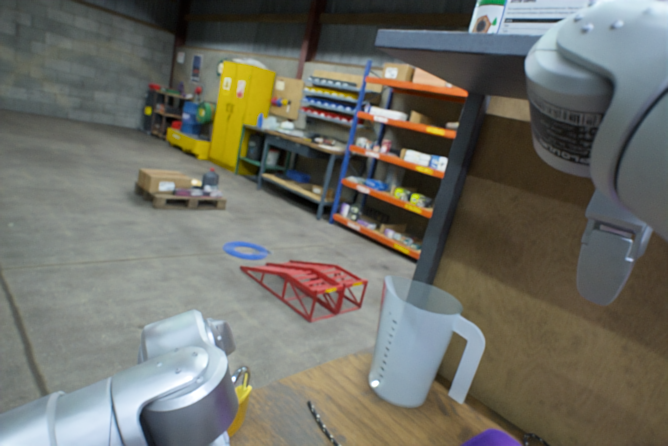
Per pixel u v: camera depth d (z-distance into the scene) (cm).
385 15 540.7
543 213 58.1
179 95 876.1
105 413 22.8
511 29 42.3
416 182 498.0
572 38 13.5
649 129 10.8
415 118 442.9
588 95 12.8
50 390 159.9
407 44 43.1
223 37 837.7
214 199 451.6
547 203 57.7
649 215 11.6
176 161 679.8
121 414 22.8
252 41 763.7
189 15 916.3
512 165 60.9
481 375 64.9
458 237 67.2
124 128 909.7
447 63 45.0
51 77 810.7
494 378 63.5
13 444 20.9
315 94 590.1
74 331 197.6
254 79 660.3
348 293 320.4
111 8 858.0
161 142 840.8
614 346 52.5
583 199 54.6
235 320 242.2
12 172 413.9
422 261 69.4
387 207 529.2
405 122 437.8
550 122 14.7
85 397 23.5
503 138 61.8
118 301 232.0
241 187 604.2
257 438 45.3
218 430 25.5
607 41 12.4
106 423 22.5
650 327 49.9
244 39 781.7
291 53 687.8
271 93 691.0
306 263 338.2
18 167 435.4
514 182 60.8
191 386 24.5
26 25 759.5
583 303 54.8
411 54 45.0
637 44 11.7
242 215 461.7
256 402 50.7
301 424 49.0
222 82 712.3
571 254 55.7
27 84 788.8
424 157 430.2
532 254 59.2
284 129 604.0
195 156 758.4
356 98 549.7
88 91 861.8
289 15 676.5
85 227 322.8
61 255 268.7
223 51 820.4
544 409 58.5
